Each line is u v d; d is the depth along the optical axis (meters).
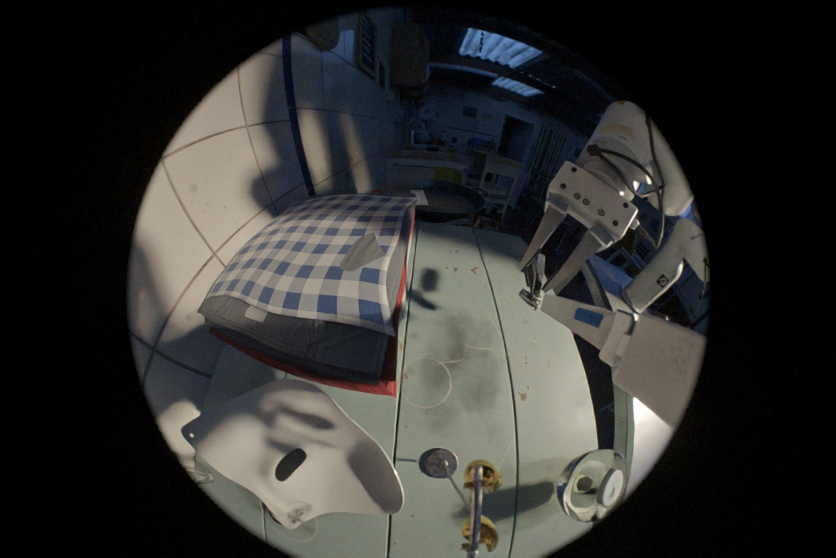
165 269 0.057
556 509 0.053
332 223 0.195
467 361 0.170
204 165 0.071
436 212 0.447
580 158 0.096
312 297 0.121
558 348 0.179
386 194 0.267
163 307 0.056
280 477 0.073
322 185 0.366
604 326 0.060
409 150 0.847
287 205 0.262
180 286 0.080
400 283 0.175
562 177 0.110
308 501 0.061
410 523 0.065
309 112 0.209
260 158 0.157
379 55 0.314
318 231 0.183
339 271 0.141
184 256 0.082
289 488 0.059
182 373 0.070
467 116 2.794
